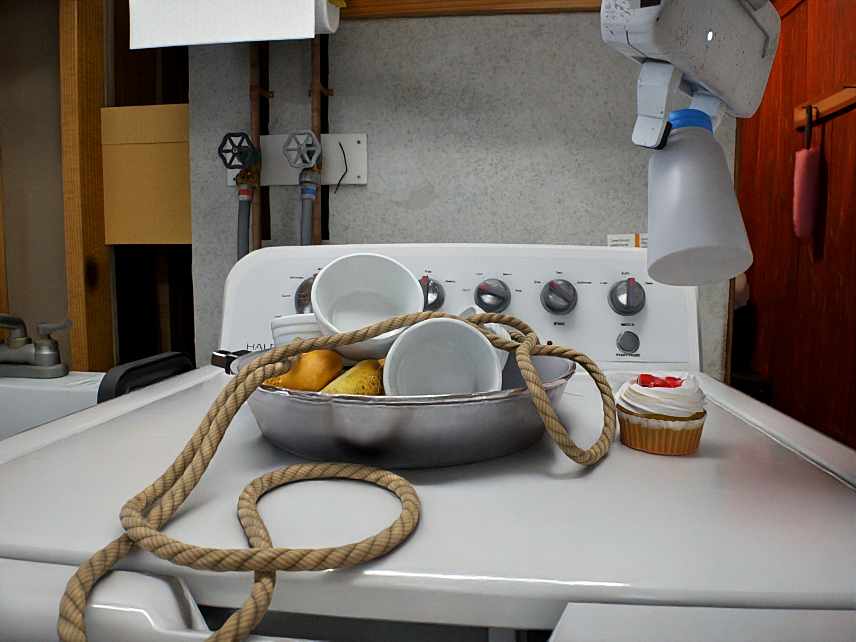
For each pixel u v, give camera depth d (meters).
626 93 0.943
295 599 0.250
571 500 0.320
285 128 1.005
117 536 0.274
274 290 0.806
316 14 0.791
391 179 0.995
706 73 0.344
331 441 0.362
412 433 0.351
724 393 0.605
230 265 1.038
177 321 1.457
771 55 0.406
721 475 0.356
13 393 0.816
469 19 0.956
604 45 0.939
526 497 0.324
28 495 0.316
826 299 2.032
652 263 0.346
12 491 0.320
